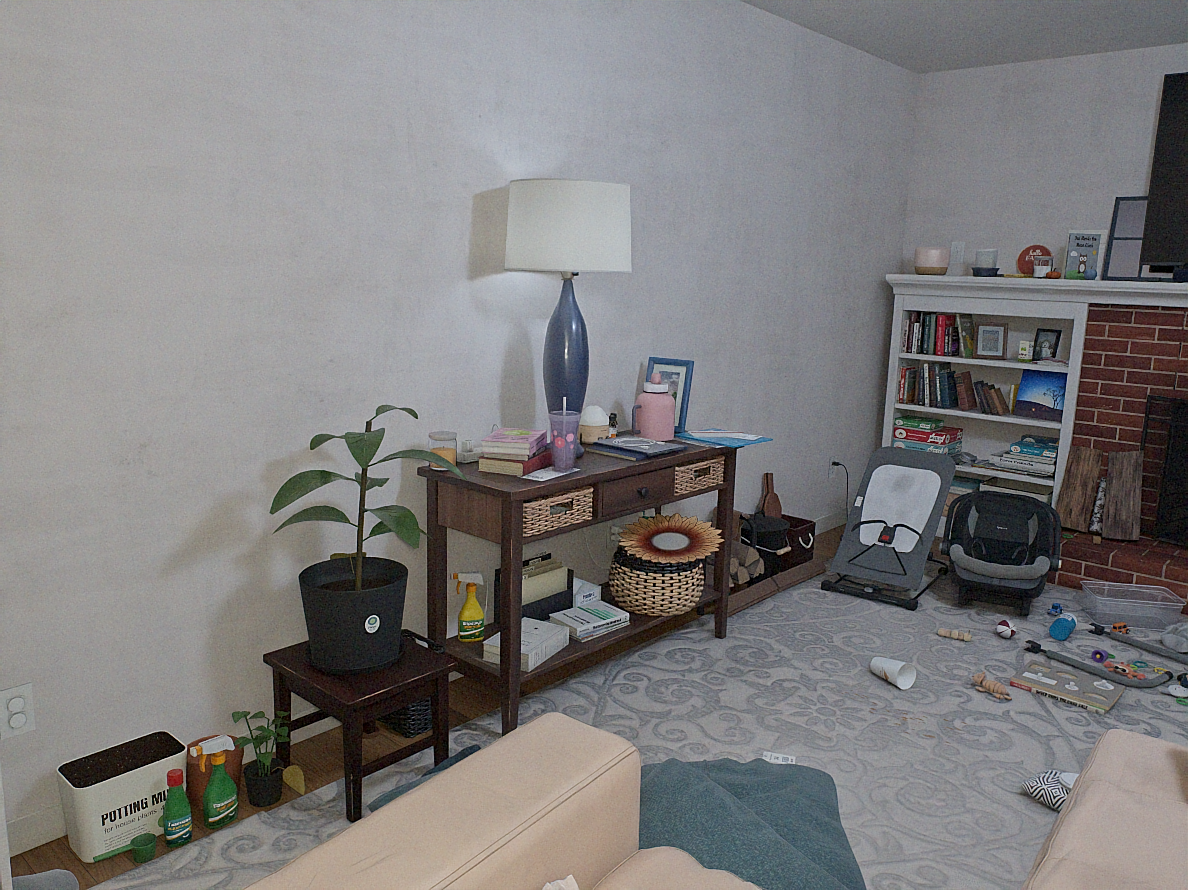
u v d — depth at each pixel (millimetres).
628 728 2789
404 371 2773
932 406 4909
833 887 1844
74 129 2022
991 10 3780
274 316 2436
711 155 3752
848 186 4636
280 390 2479
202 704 2443
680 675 3160
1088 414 4402
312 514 2420
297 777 2371
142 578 2276
